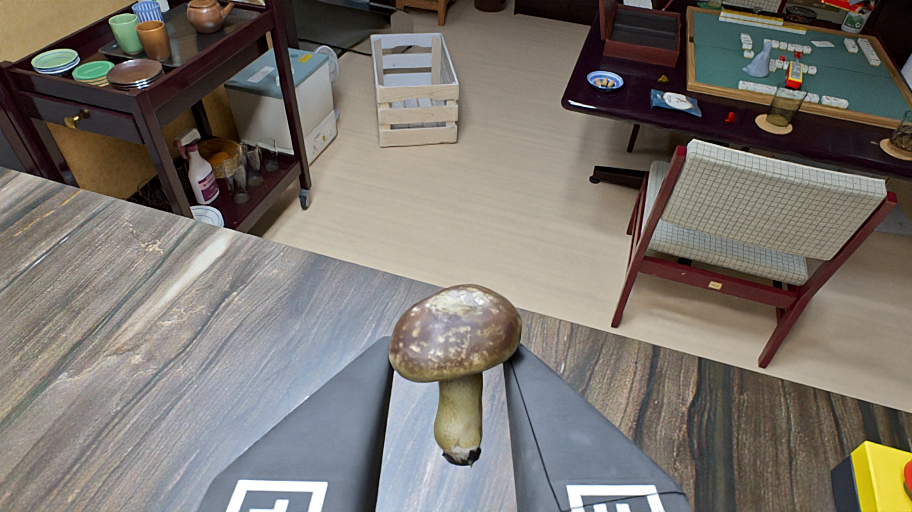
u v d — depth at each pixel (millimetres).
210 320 545
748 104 1480
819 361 1590
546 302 1716
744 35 1756
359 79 2706
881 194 1094
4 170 706
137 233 630
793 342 1637
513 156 2278
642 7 1837
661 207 1314
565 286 1767
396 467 446
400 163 2213
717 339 1636
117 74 1222
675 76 1582
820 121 1432
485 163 2234
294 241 1869
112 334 528
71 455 440
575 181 2171
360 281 590
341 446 121
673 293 1763
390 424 473
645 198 1683
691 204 1274
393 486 434
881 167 1303
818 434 479
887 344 1643
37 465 432
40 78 1204
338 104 2527
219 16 1426
